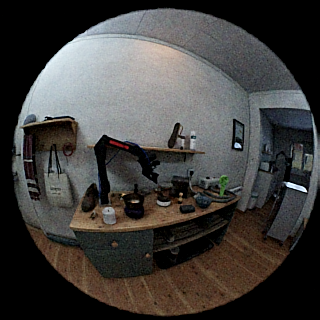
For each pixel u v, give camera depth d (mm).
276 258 412
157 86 884
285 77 462
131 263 531
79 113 659
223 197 890
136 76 784
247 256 719
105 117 767
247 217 1579
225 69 1084
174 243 727
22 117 299
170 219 602
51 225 603
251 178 1653
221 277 547
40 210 532
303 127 1219
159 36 646
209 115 1185
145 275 635
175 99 981
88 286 279
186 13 238
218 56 848
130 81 776
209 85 1119
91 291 237
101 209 585
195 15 247
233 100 1352
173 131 958
